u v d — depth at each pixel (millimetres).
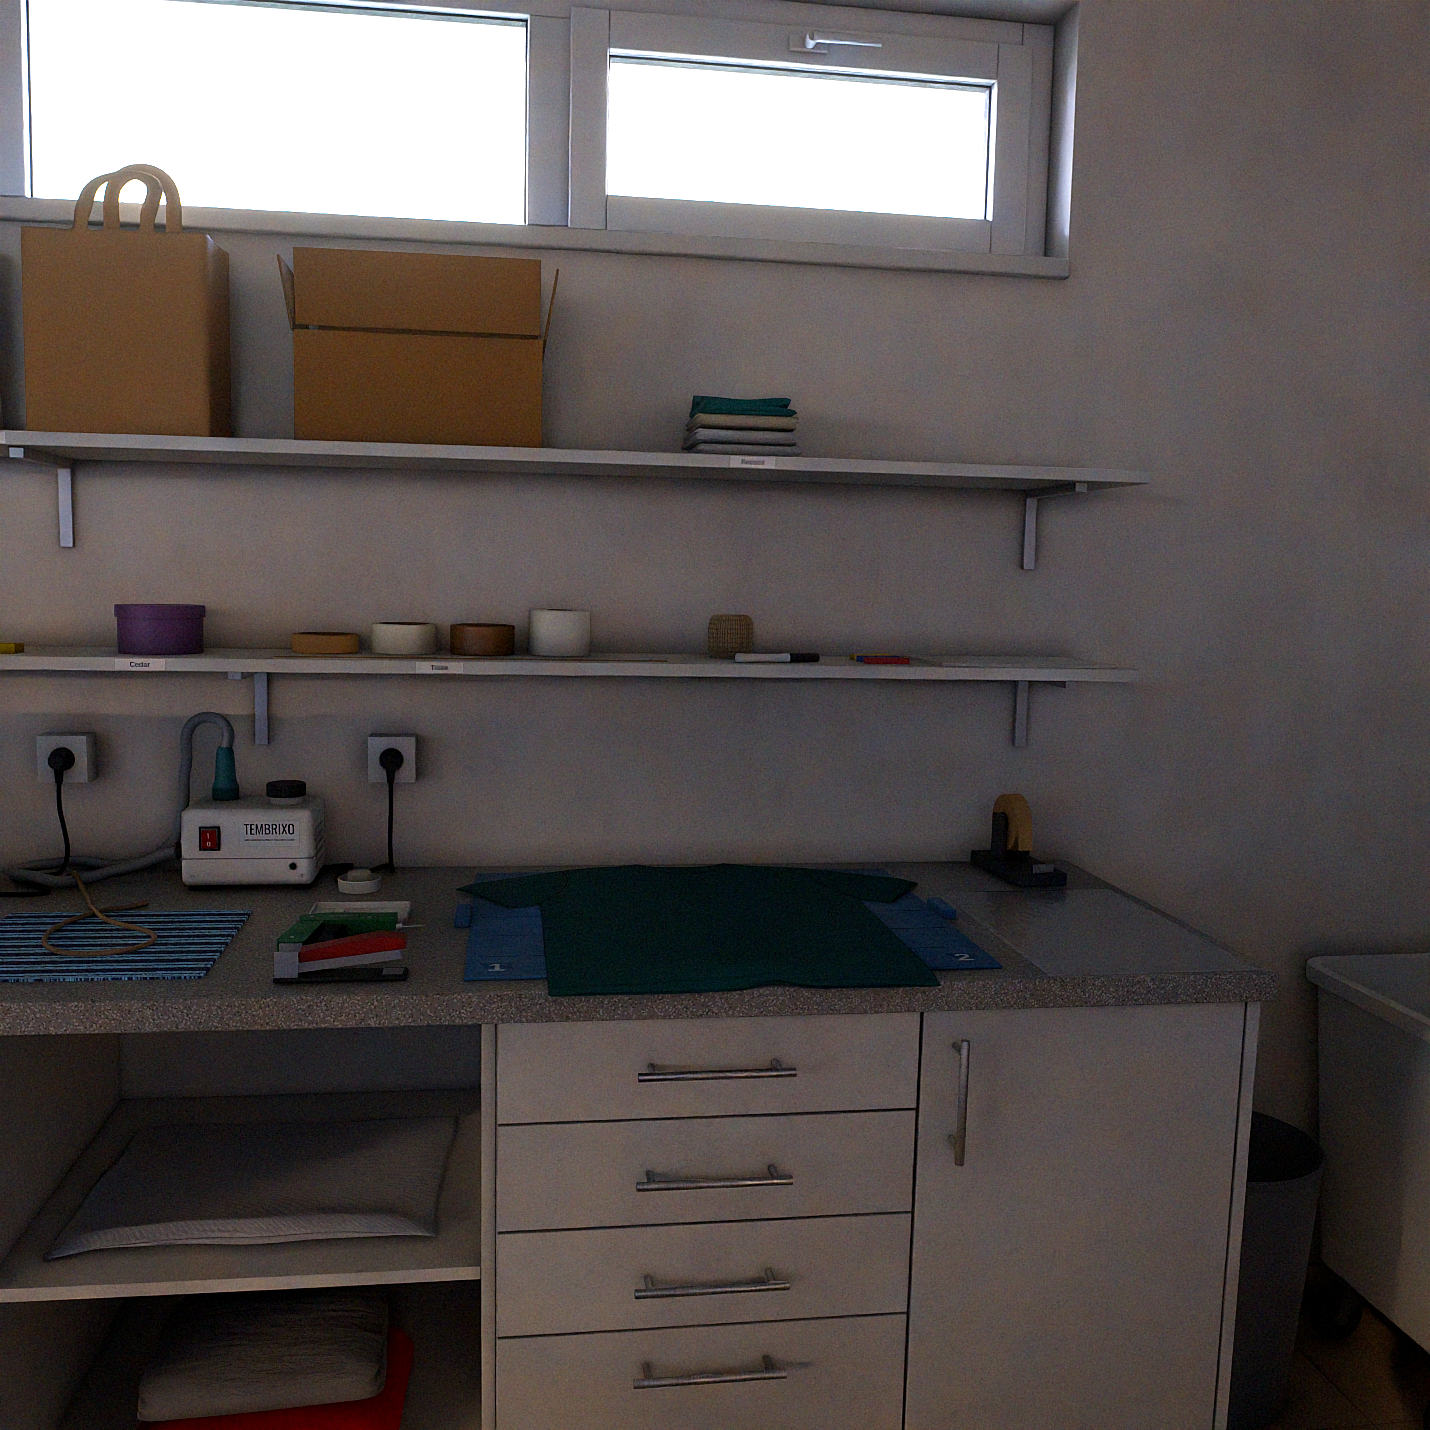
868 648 2359
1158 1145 1810
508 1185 1680
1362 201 2399
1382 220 2409
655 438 2261
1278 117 2357
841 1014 1719
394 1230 1770
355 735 2244
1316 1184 2200
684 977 1647
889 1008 1685
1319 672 2495
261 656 2007
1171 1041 1794
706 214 2305
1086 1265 1815
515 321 1960
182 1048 2233
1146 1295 1835
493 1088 1683
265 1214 1837
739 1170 1724
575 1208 1697
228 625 2193
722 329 2256
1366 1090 2343
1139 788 2468
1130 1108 1797
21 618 2143
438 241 2159
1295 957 2557
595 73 2251
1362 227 2405
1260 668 2476
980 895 2157
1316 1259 2644
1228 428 2411
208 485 2162
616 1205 1704
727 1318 1746
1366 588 2489
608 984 1630
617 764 2317
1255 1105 2582
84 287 1929
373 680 2238
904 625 2364
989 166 2392
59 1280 1657
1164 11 2304
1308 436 2436
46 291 1926
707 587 2304
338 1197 1894
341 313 1923
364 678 2236
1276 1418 2258
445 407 1968
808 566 2326
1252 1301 2179
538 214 2285
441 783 2275
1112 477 2118
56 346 1936
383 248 2160
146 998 1553
